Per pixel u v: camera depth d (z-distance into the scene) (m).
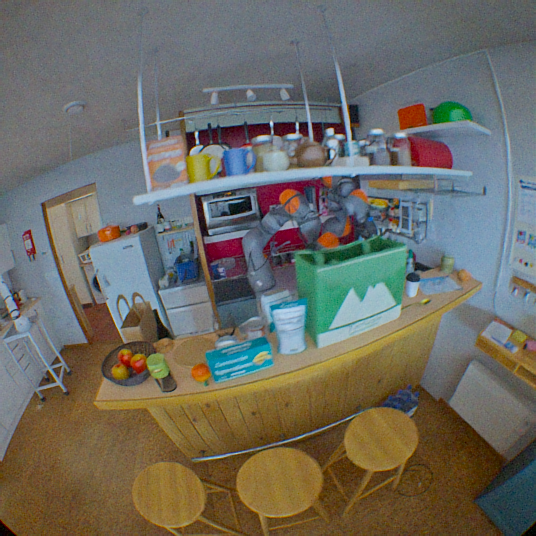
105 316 3.375
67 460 0.866
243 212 2.204
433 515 0.461
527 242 0.641
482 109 0.687
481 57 0.509
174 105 1.462
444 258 1.153
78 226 3.499
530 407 0.464
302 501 0.475
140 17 0.423
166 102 1.359
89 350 2.444
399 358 1.300
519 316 0.706
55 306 2.250
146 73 0.867
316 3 0.501
